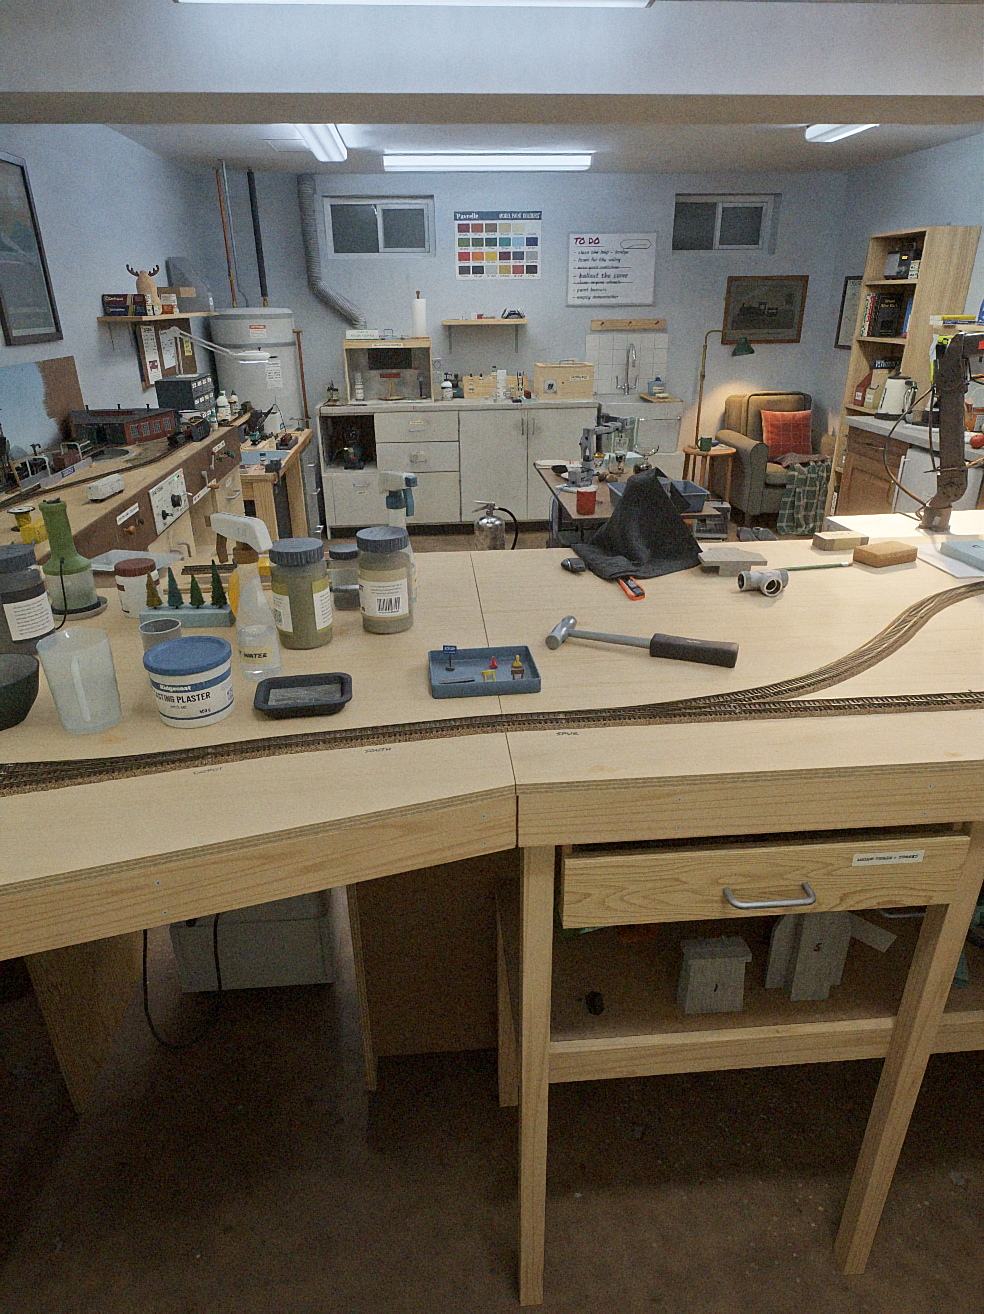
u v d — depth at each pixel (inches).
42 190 122.59
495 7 88.39
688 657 46.85
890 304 189.37
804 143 175.47
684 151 183.30
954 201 175.69
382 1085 68.56
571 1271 55.30
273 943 74.06
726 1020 47.81
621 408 216.43
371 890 59.41
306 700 42.39
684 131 160.96
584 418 216.07
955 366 72.43
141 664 47.62
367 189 211.22
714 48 91.48
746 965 51.71
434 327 226.27
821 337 235.41
